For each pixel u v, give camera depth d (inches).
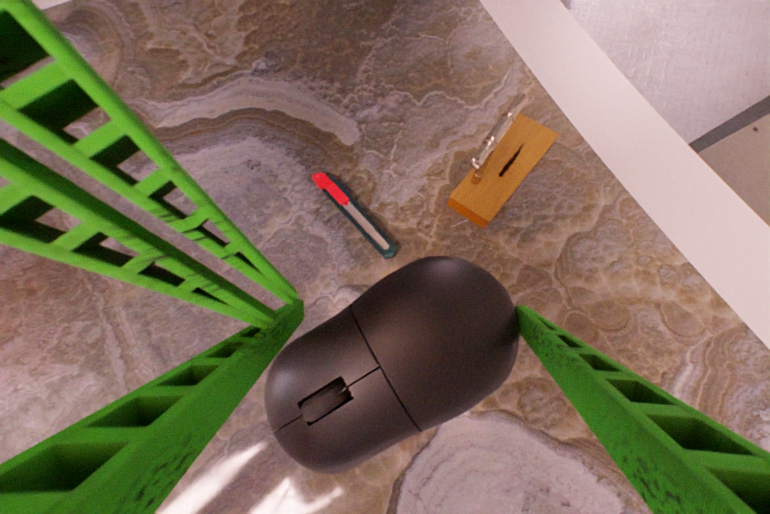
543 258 14.22
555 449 12.33
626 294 13.65
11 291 15.12
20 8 2.31
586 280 13.88
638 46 52.31
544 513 11.87
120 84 17.86
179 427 2.38
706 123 48.28
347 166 15.97
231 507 12.43
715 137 25.29
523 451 12.36
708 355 12.93
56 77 2.44
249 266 3.31
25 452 2.06
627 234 14.31
